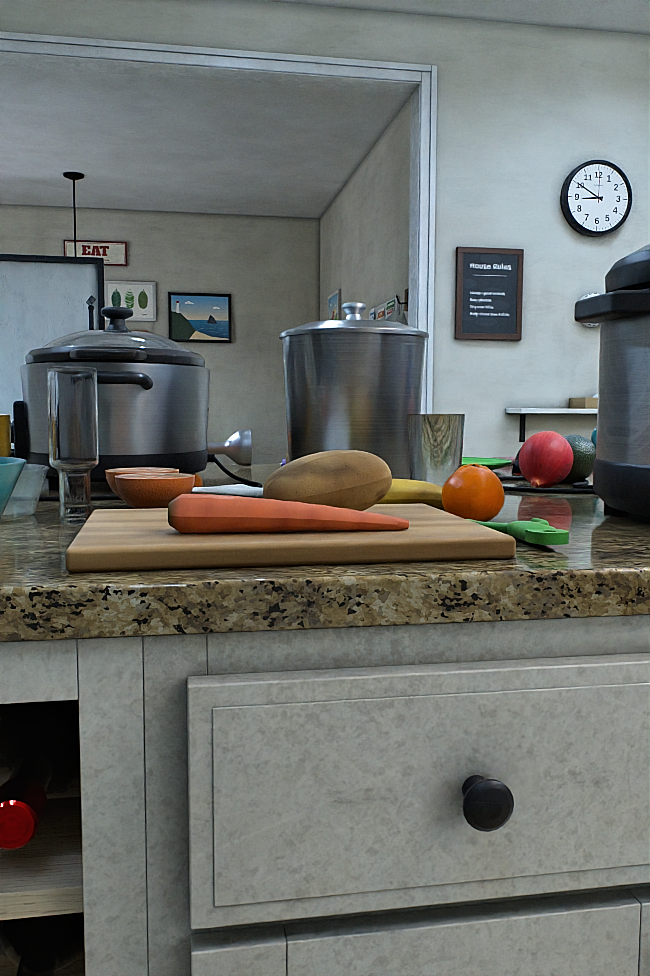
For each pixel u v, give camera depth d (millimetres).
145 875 518
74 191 5173
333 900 519
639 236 3279
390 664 533
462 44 3090
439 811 525
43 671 496
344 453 665
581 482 1133
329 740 508
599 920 554
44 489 1063
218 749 497
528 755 532
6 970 658
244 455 1449
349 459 659
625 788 547
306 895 515
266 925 534
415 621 528
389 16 3035
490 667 528
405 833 522
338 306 5553
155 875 519
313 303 6389
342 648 527
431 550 569
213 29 2933
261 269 6298
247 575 523
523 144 3165
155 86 3747
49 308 4215
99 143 4559
